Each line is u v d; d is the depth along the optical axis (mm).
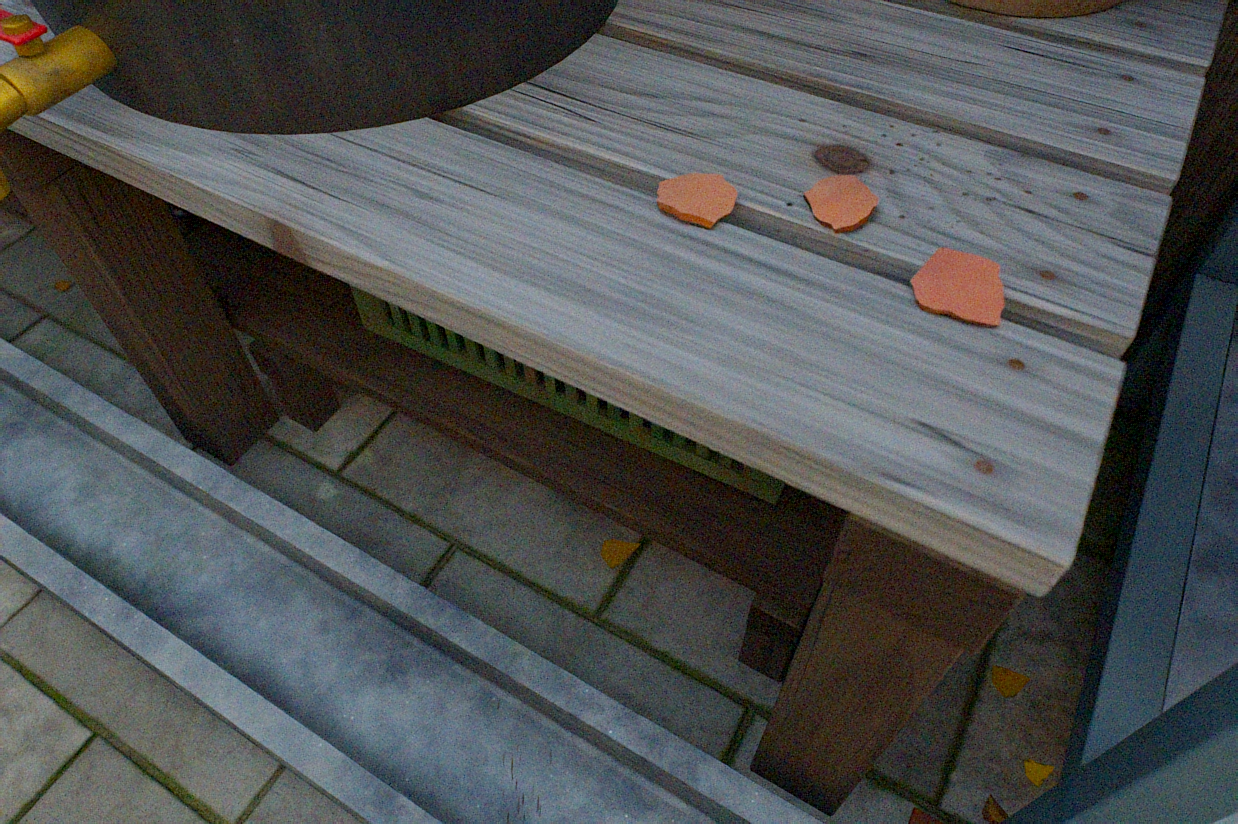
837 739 536
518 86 488
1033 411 334
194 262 718
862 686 468
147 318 699
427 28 428
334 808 657
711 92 480
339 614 717
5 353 847
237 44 415
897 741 679
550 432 704
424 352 752
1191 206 810
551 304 376
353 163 445
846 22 526
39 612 765
